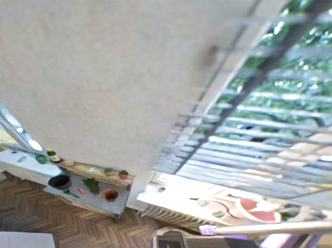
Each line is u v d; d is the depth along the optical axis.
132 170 0.898
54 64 0.432
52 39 0.371
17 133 1.333
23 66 0.473
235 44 0.380
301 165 0.631
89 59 0.386
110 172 0.871
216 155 0.492
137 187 1.139
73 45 0.368
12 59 0.463
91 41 0.347
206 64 0.316
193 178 0.686
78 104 0.546
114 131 0.619
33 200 1.883
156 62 0.343
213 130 0.406
